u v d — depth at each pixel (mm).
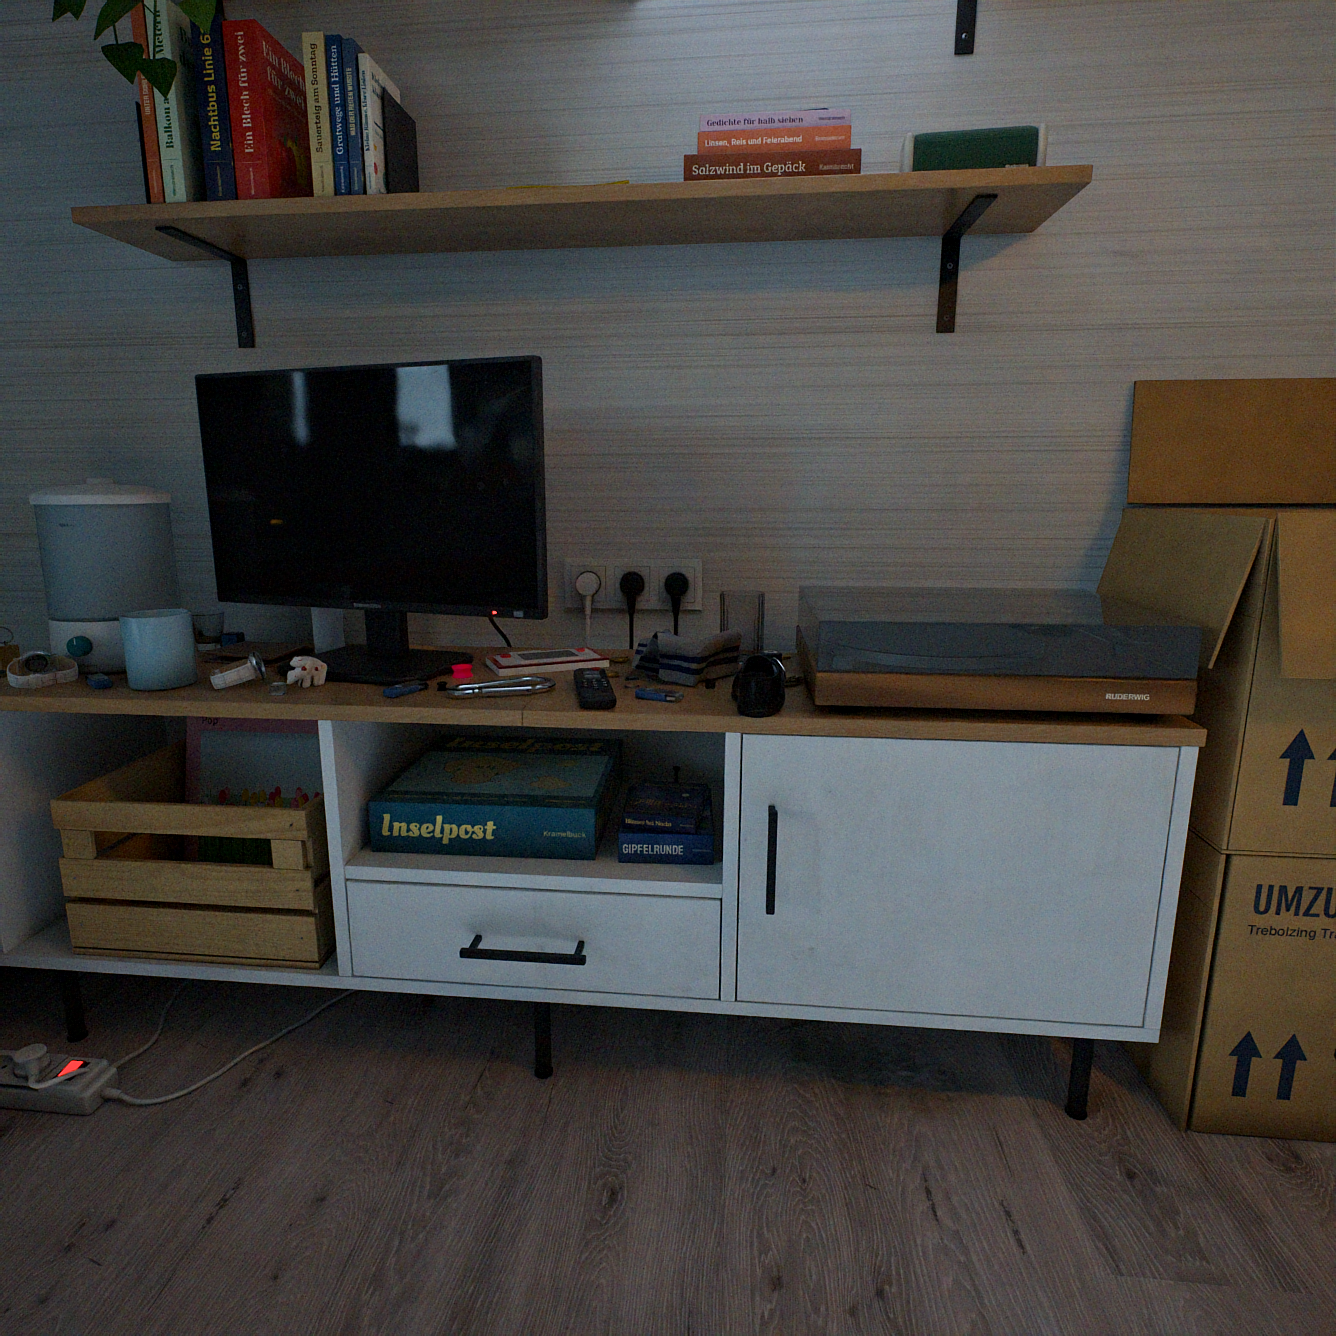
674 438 1300
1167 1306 813
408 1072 1138
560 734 1371
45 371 1392
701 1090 1103
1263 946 972
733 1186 953
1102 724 916
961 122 1171
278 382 1146
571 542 1351
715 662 1118
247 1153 1001
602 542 1345
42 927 1198
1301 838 943
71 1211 922
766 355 1261
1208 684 990
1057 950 970
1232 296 1177
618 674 1160
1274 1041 994
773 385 1269
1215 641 922
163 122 1094
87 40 1279
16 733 1148
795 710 975
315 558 1181
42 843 1195
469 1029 1228
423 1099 1088
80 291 1358
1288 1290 829
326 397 1125
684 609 1344
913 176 1004
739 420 1284
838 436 1273
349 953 1076
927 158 1049
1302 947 967
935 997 998
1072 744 921
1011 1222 906
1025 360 1223
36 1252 873
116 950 1128
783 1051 1179
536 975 1052
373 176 1083
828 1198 937
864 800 959
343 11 1231
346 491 1143
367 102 1066
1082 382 1220
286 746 1319
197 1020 1250
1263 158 1140
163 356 1364
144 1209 924
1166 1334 786
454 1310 811
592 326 1281
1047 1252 870
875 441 1268
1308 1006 980
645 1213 918
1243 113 1132
